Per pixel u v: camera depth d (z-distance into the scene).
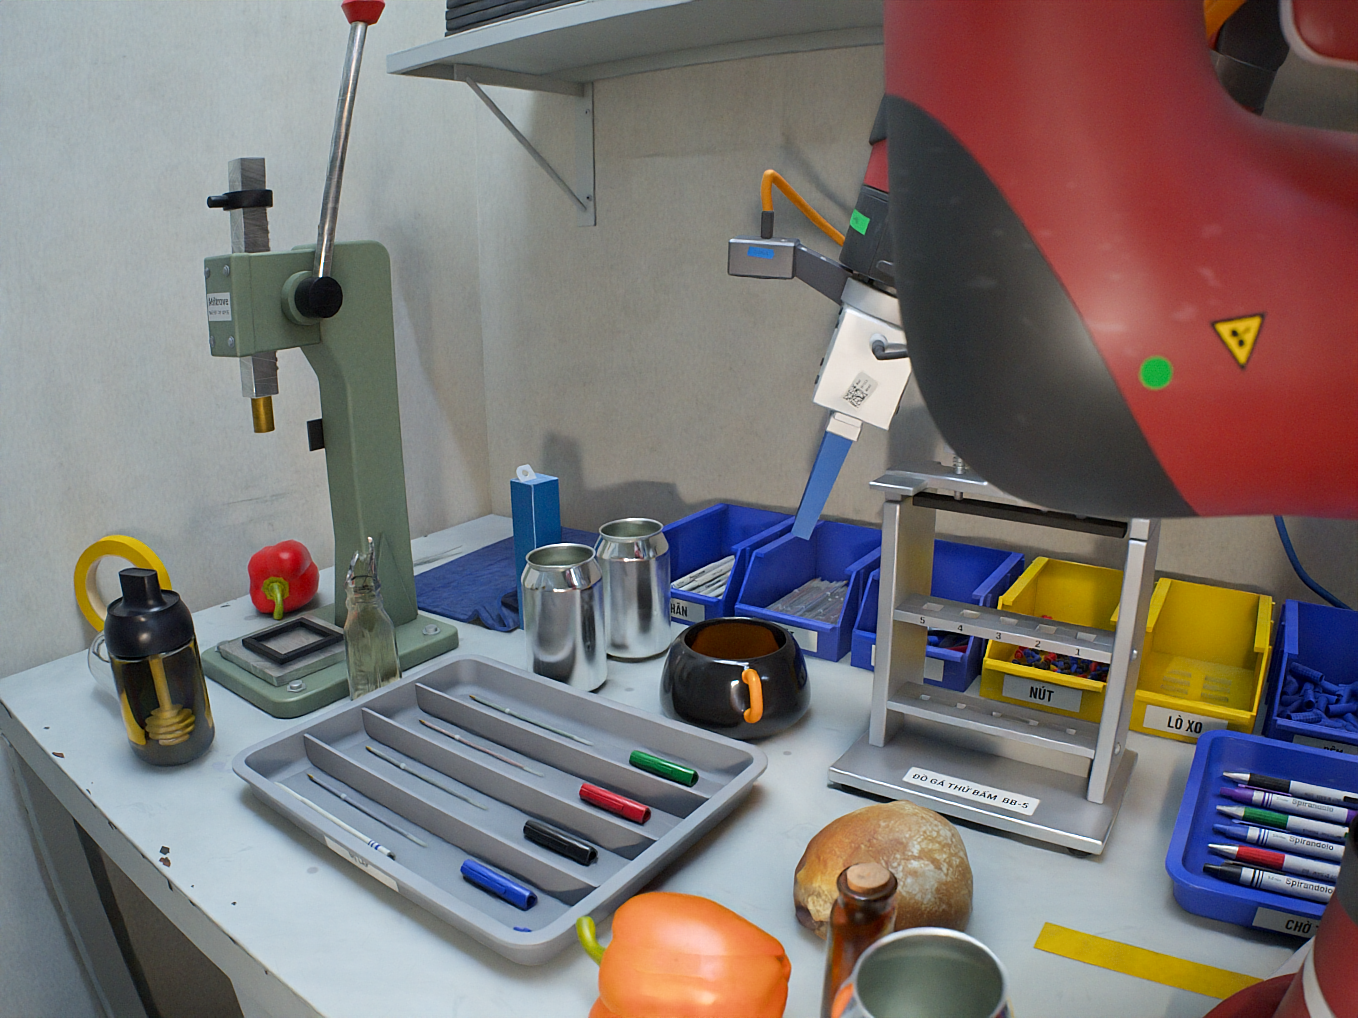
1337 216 0.219
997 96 0.237
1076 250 0.236
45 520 0.804
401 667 0.797
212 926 0.476
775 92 0.932
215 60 0.867
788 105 0.927
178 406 0.913
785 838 0.563
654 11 0.731
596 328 1.144
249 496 1.003
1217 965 0.411
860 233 0.551
